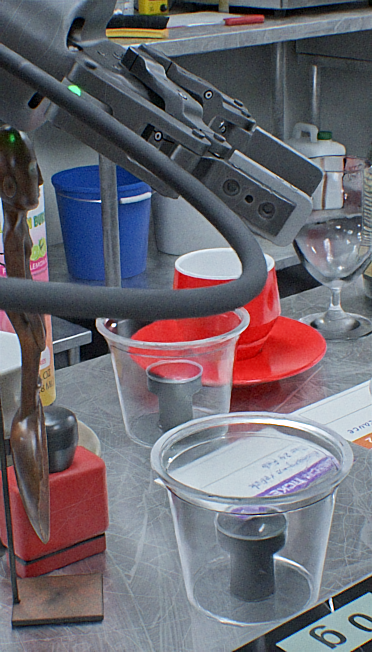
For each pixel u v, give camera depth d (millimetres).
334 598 574
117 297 162
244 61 3872
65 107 249
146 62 483
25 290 151
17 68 255
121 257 3166
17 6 473
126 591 632
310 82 3957
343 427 810
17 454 575
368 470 754
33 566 642
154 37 2887
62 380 904
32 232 791
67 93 249
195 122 468
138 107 441
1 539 685
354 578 638
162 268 3275
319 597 622
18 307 151
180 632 596
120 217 3118
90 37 500
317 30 3172
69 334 2955
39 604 614
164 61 515
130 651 582
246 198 465
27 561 640
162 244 3405
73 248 3179
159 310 168
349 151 4303
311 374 903
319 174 546
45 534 590
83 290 158
